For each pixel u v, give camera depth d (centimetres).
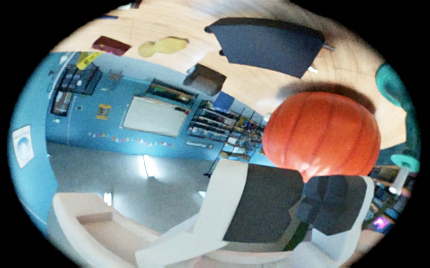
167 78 223.7
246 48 7.3
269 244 130.8
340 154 8.3
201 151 562.9
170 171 364.9
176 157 501.0
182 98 321.8
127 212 137.5
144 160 369.5
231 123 568.6
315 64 7.1
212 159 635.5
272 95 26.0
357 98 7.3
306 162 12.0
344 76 5.5
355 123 6.6
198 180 368.3
